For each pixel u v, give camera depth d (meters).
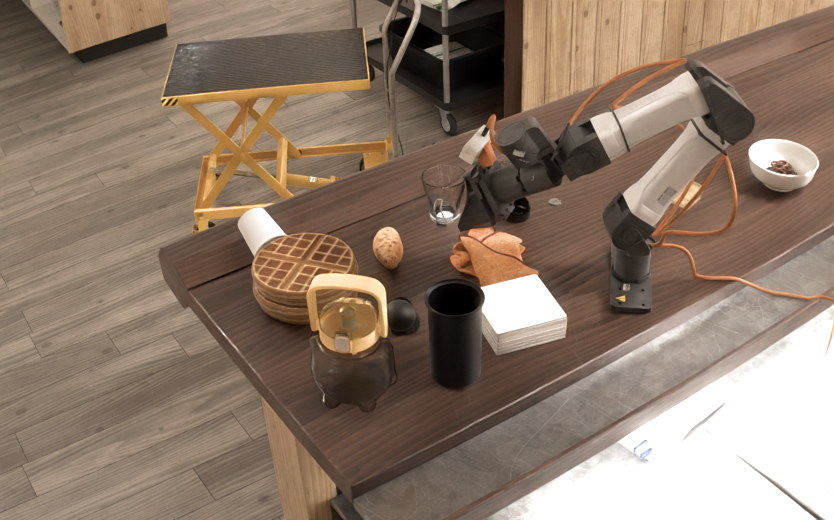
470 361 1.561
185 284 1.810
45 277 3.657
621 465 1.727
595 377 1.635
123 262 3.719
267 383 1.607
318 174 4.172
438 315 1.508
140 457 2.917
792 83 2.413
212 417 3.052
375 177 2.037
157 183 4.166
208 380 3.187
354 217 1.966
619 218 1.697
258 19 5.544
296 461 1.616
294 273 1.722
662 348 1.685
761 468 1.664
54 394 3.141
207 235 1.890
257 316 1.744
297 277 1.708
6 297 3.563
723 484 1.641
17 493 2.792
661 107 1.577
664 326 1.707
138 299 3.535
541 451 1.509
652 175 1.675
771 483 1.647
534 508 1.658
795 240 1.875
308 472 1.633
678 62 1.609
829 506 1.582
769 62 2.506
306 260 1.752
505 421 1.563
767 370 1.902
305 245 1.784
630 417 1.543
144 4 5.223
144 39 5.349
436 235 1.923
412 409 1.552
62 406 3.095
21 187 4.192
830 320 2.013
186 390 3.151
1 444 2.955
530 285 1.720
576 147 1.597
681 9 4.495
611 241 1.872
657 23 4.446
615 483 1.694
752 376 1.891
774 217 1.939
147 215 3.972
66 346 3.334
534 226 1.937
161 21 5.332
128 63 5.162
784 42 2.563
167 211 3.989
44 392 3.148
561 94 4.309
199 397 3.125
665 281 1.787
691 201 1.662
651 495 1.632
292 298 1.679
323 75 3.480
